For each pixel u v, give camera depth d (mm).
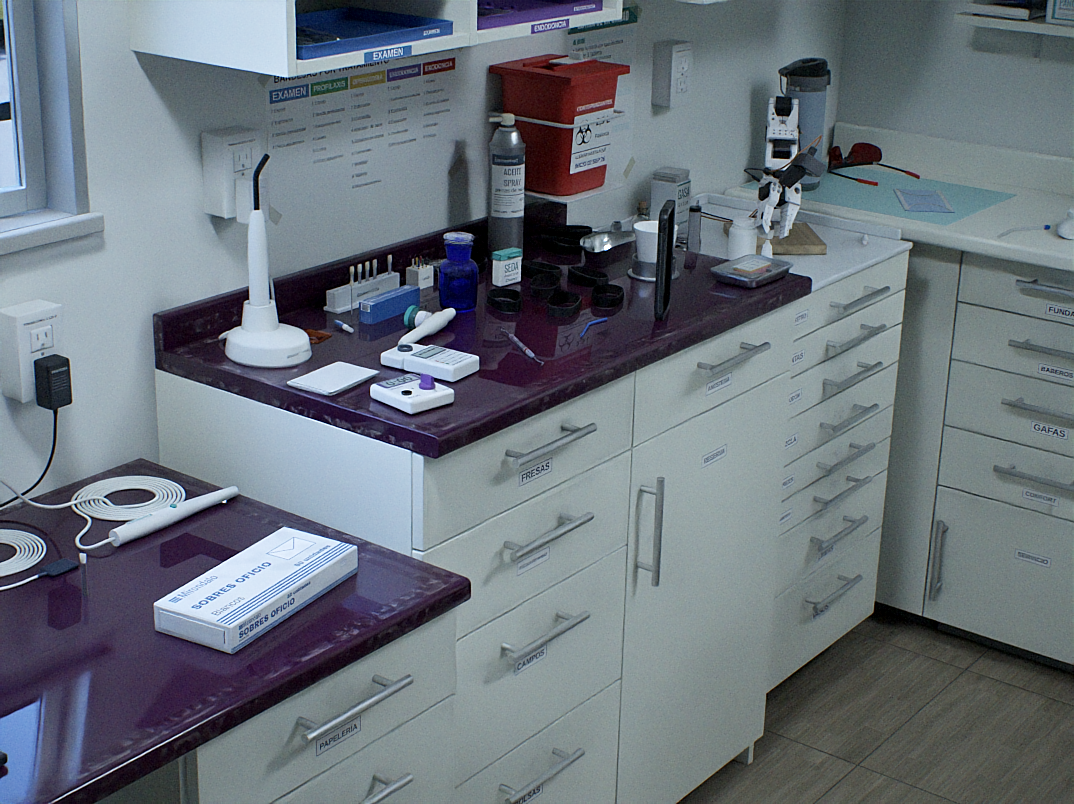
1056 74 3563
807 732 3258
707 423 2710
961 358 3392
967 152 3684
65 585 2074
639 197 3328
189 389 2394
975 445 3422
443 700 2167
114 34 2263
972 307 3351
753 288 2759
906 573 3591
